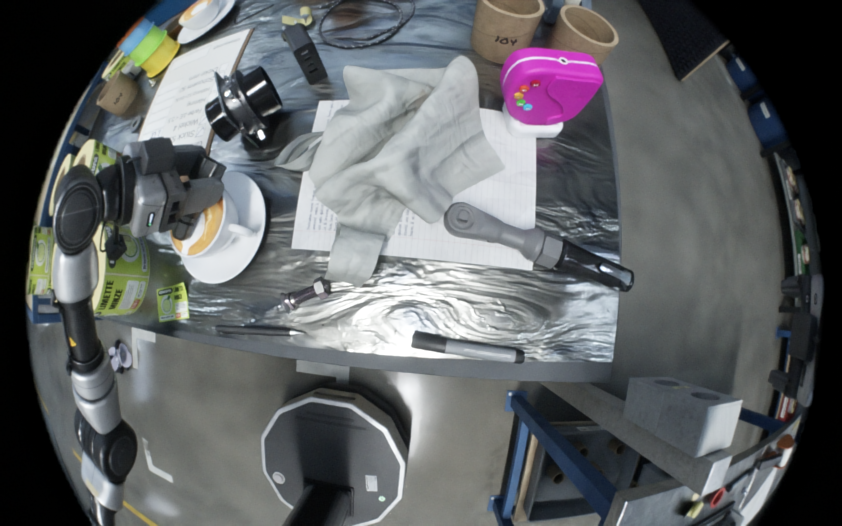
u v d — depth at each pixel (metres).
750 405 1.236
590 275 0.359
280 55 0.386
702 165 1.236
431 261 0.386
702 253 1.236
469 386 1.236
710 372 1.236
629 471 0.990
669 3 0.845
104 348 0.239
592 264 0.352
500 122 0.386
